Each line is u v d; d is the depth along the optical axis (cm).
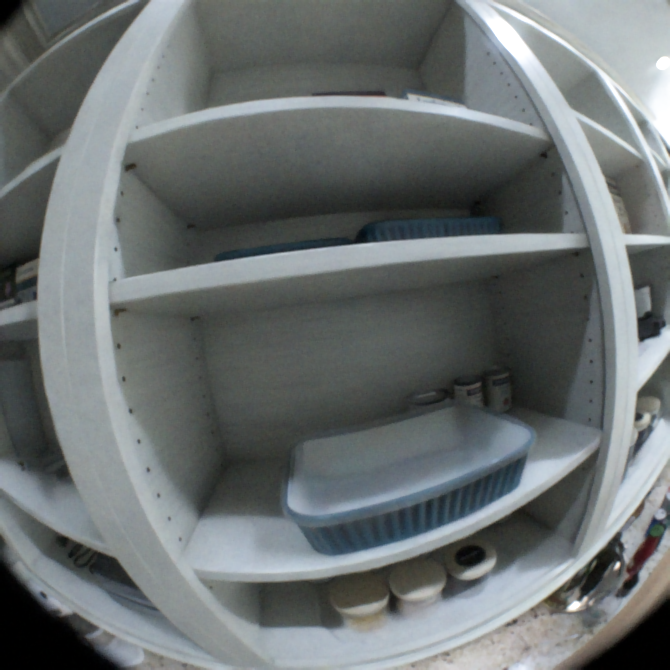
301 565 16.4
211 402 40.1
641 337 43.6
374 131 26.2
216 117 19.6
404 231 32.7
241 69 50.1
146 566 10.8
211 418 38.2
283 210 43.3
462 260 23.4
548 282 36.2
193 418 31.8
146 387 22.3
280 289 24.4
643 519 29.9
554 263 34.4
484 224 35.1
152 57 17.4
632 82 61.7
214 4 28.5
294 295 30.7
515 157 32.6
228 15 32.9
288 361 44.5
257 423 42.1
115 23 20.0
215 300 24.5
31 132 27.0
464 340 50.5
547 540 26.7
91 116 15.0
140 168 22.1
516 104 33.1
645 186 42.7
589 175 25.0
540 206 35.2
